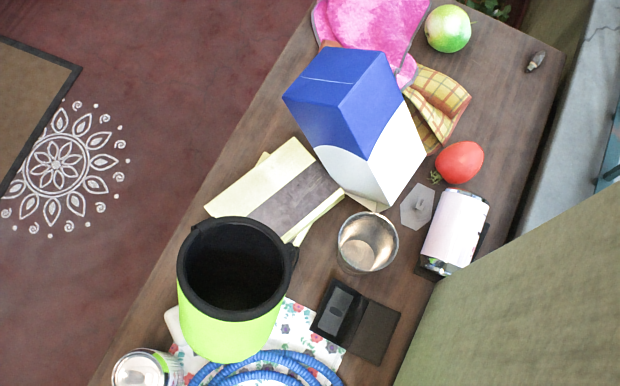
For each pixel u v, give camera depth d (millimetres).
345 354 684
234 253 630
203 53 1660
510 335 364
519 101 815
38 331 1373
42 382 1334
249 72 1647
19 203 1477
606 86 795
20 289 1404
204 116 1593
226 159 756
